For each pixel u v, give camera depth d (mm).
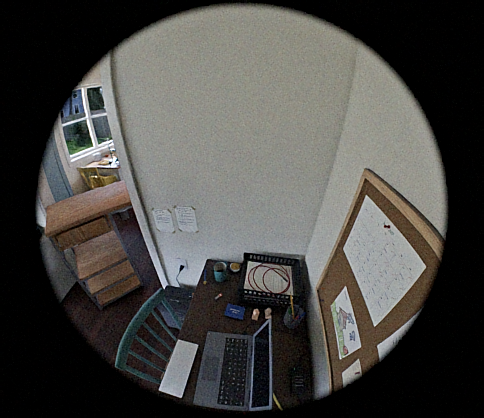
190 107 752
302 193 901
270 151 811
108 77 688
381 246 407
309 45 574
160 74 689
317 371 655
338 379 459
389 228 382
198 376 659
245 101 714
